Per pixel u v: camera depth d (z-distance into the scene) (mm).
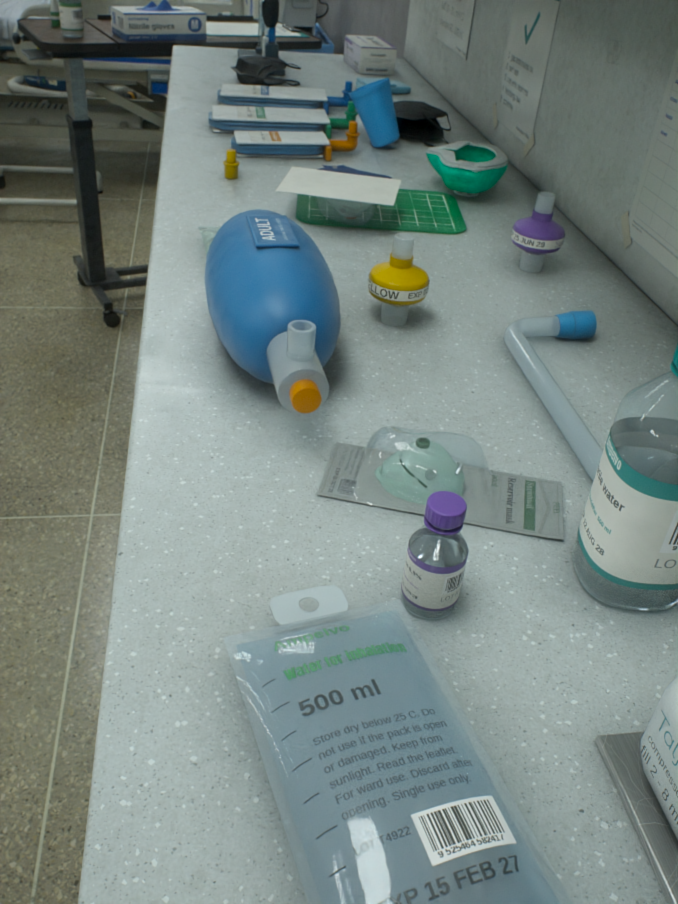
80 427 2246
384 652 461
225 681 489
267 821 420
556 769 458
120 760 442
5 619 1675
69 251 3205
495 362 840
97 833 408
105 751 445
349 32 2993
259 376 727
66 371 2478
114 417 2298
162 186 1202
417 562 517
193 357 801
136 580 551
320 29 3216
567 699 498
